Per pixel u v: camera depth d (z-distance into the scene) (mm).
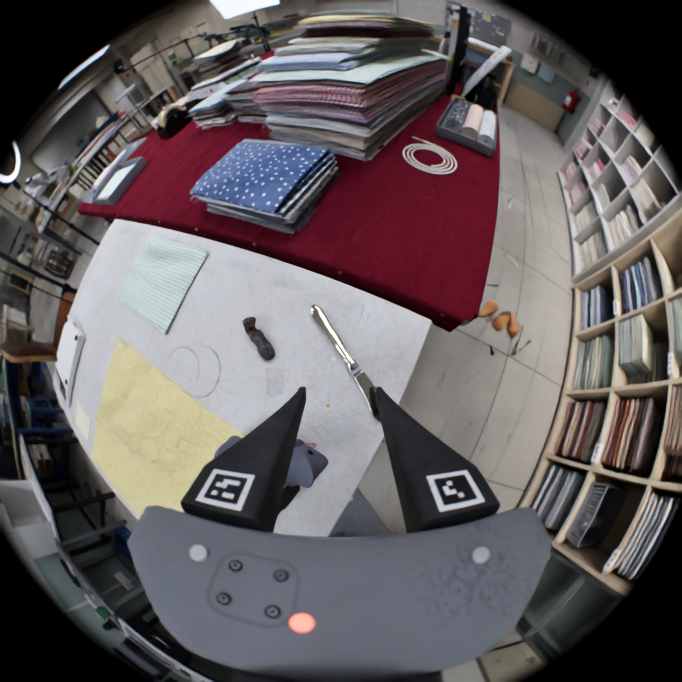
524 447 892
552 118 1139
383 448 977
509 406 944
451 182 332
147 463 295
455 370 1006
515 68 783
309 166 285
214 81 470
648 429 265
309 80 216
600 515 377
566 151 1251
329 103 259
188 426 300
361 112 254
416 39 179
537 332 988
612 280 667
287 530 262
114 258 396
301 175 282
